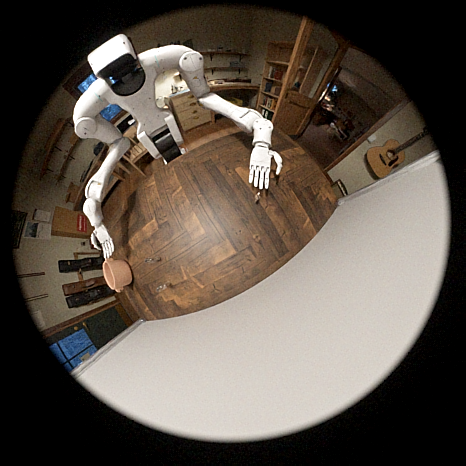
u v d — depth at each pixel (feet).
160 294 1.189
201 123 4.323
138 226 1.364
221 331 0.605
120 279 0.861
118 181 4.248
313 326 0.249
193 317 1.010
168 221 1.380
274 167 1.530
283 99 1.572
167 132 1.145
